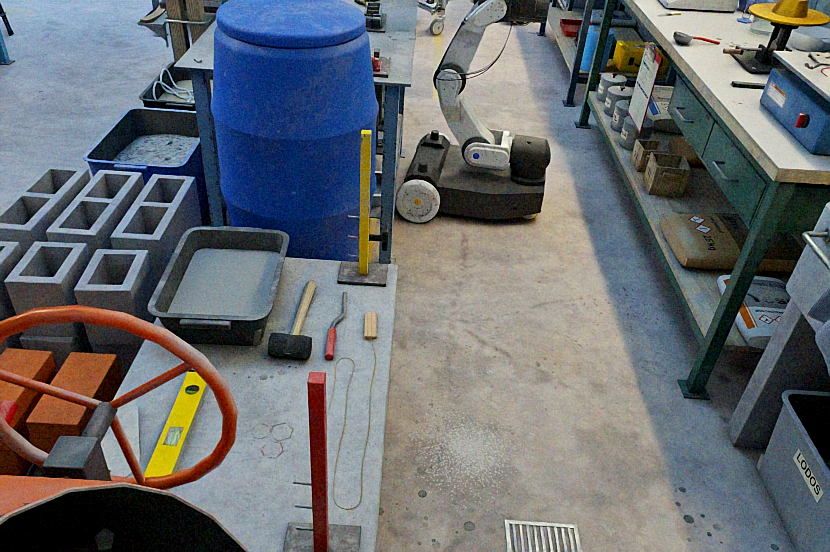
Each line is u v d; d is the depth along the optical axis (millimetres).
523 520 1896
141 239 1991
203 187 2936
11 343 1943
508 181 3141
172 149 2922
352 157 1994
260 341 1738
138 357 1667
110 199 2152
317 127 1875
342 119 1905
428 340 2475
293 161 1914
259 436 1493
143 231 2174
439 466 2025
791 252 2525
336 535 1299
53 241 2008
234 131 1905
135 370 1632
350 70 1866
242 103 1855
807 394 1938
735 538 1896
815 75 1933
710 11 3054
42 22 5025
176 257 1813
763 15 2352
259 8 1872
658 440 2160
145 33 4994
